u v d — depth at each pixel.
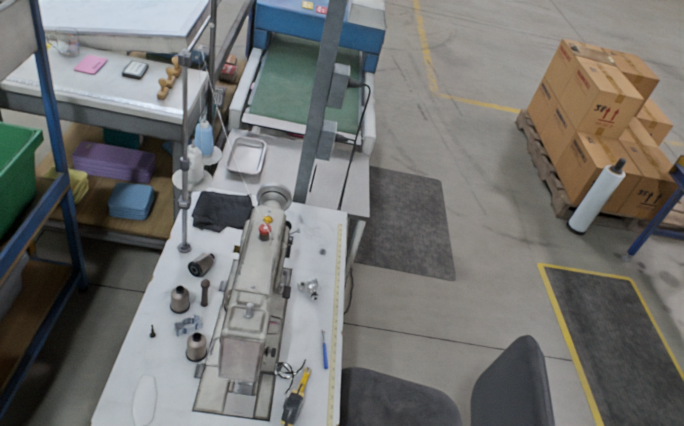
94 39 2.027
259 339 1.055
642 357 2.603
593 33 6.625
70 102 1.791
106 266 2.365
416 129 3.890
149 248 2.495
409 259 2.793
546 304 2.762
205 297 1.373
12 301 1.931
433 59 4.957
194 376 1.238
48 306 1.966
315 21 2.599
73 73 1.884
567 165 3.452
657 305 2.937
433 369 2.305
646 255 3.274
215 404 1.199
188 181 1.454
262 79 2.494
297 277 1.541
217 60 2.426
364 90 2.635
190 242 1.560
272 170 2.081
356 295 2.534
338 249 1.666
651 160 3.324
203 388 1.222
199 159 1.412
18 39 1.407
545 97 3.945
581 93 3.443
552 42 6.028
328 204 1.991
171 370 1.243
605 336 2.662
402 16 5.674
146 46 2.037
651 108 3.985
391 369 2.260
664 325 2.825
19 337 1.849
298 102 2.402
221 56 2.464
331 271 1.587
